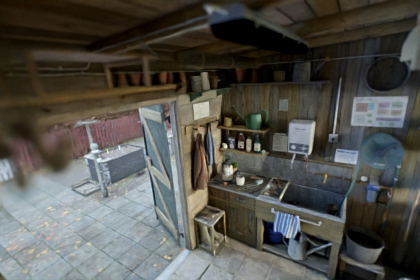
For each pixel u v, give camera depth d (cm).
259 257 281.2
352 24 138.4
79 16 96.4
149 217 374.5
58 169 28.9
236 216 296.4
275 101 273.9
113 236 333.4
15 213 408.1
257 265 269.7
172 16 105.3
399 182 228.2
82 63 147.6
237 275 257.6
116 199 436.7
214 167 320.5
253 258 280.0
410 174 221.1
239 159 327.4
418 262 240.4
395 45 199.1
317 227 233.8
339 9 137.9
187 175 265.7
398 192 231.3
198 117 269.1
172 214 297.8
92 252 304.5
